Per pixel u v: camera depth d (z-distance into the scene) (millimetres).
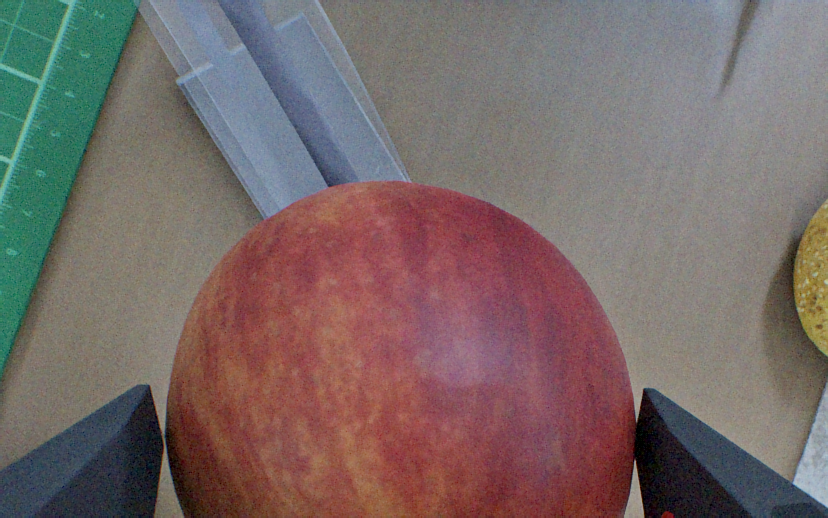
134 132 270
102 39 264
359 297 101
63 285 269
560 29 288
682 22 294
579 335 112
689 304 299
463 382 100
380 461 98
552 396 105
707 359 301
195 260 274
